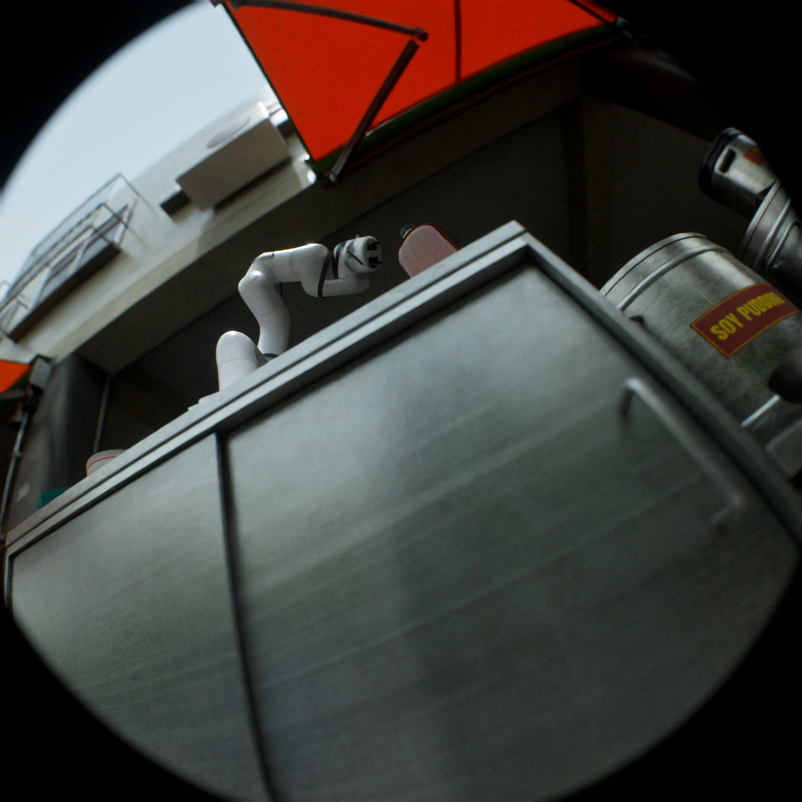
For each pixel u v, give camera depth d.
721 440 0.291
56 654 0.419
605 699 0.239
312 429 0.470
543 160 3.085
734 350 0.442
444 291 0.476
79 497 0.548
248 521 0.435
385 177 2.478
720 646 0.225
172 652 0.365
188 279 2.524
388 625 0.323
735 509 0.228
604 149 2.874
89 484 0.548
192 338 3.231
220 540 0.416
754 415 0.409
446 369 0.440
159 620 0.391
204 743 0.303
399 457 0.404
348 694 0.303
